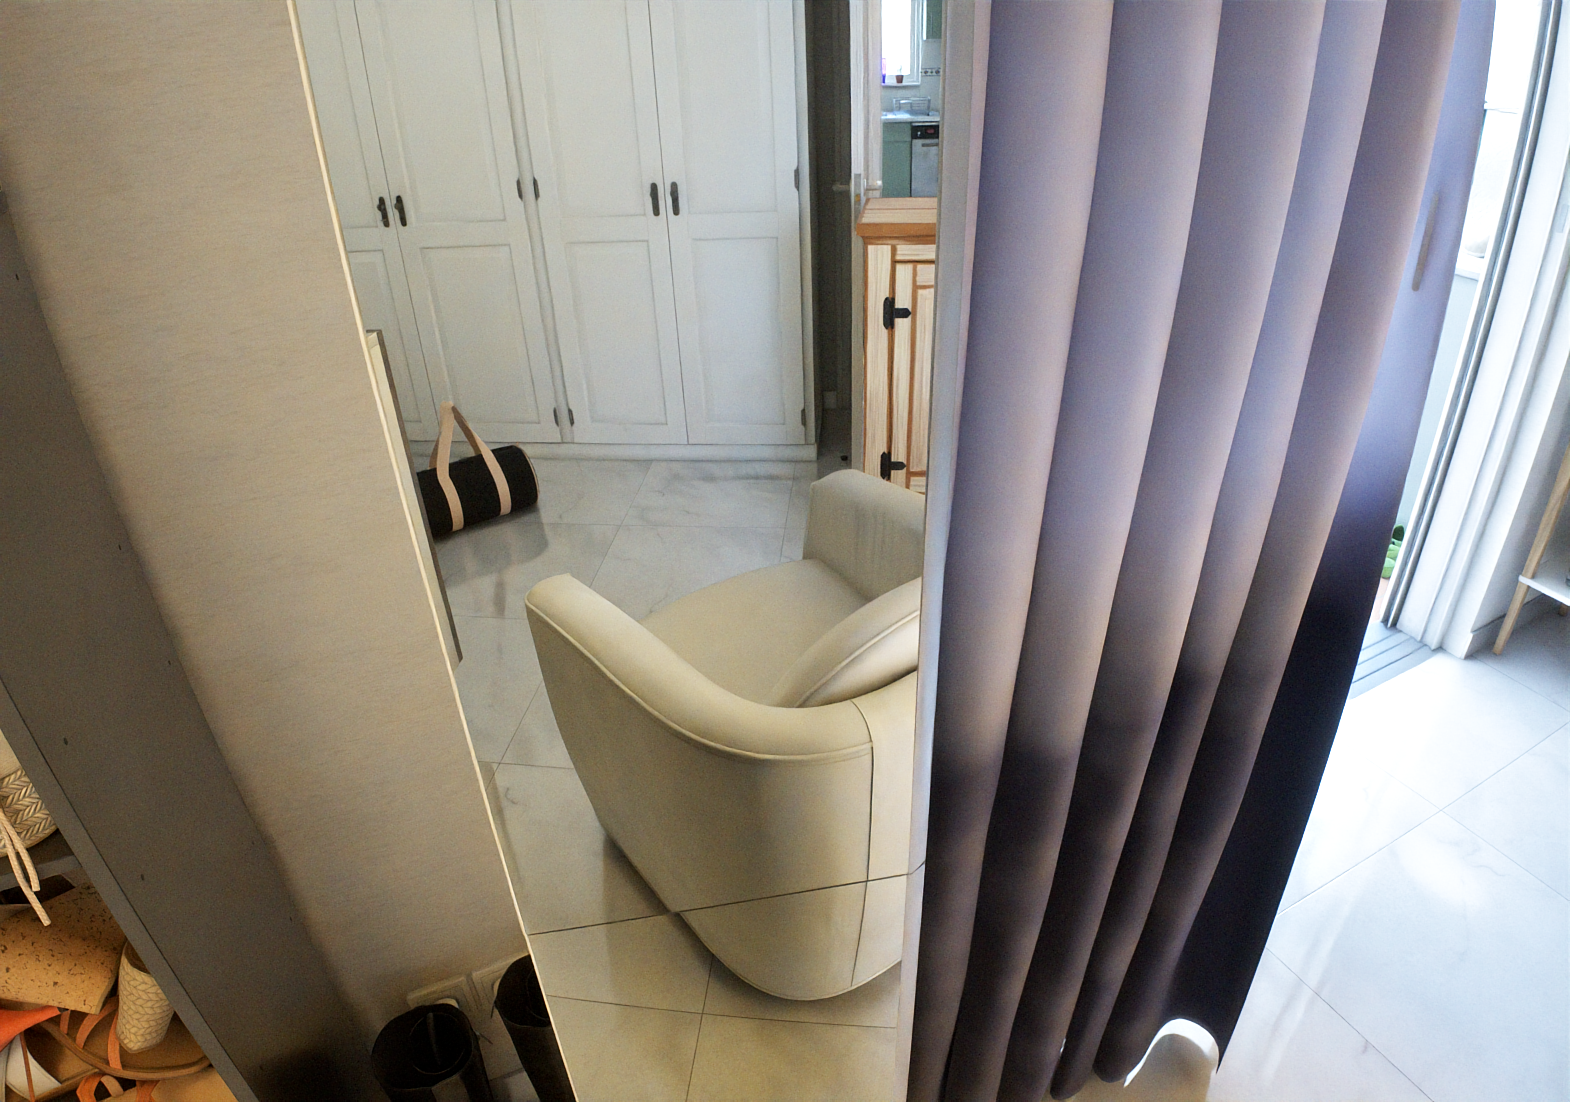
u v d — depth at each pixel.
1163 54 0.587
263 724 0.973
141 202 0.717
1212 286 0.711
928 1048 1.088
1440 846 1.781
